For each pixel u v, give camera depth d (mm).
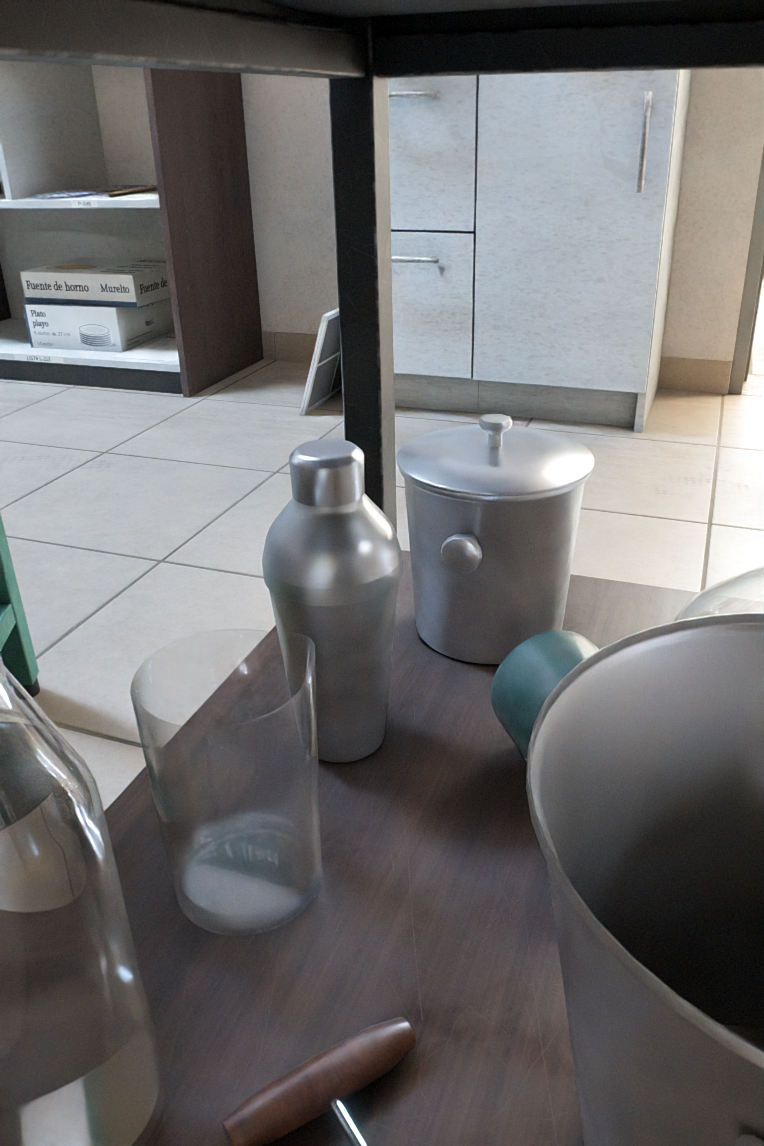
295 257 2349
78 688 1076
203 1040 423
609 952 228
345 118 731
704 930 401
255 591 1286
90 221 2503
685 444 1804
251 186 2304
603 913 367
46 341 2344
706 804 379
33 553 1416
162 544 1435
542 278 1781
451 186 1763
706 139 1900
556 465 655
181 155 2002
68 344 2326
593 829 347
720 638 355
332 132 740
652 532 1434
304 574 525
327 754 601
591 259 1733
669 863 384
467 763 602
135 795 580
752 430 1875
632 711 349
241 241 2304
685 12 636
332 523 525
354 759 604
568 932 259
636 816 367
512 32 664
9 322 2686
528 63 670
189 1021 432
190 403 2139
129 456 1813
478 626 688
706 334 2078
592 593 808
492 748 615
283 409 2076
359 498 535
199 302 2162
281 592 538
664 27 629
